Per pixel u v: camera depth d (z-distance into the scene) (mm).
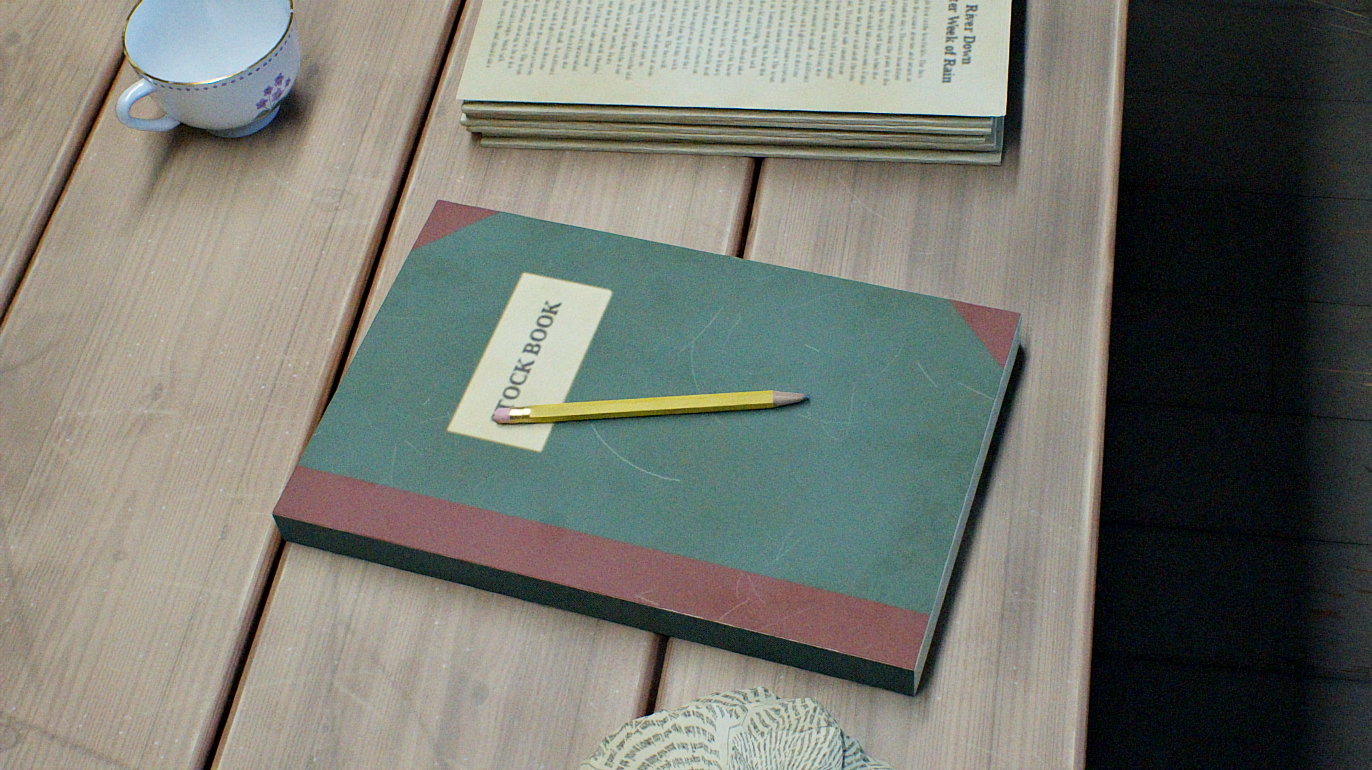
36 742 859
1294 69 2127
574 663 858
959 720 827
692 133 1018
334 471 902
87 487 938
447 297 957
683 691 846
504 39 1042
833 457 883
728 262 955
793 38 1023
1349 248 1978
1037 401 918
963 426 886
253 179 1047
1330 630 1731
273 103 1039
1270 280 1963
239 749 848
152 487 934
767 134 1010
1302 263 1972
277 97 1038
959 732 823
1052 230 977
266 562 905
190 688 868
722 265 954
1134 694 1712
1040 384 924
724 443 892
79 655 883
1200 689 1709
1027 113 1025
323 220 1025
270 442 944
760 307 937
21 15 1140
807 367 913
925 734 824
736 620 838
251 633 890
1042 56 1048
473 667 862
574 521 875
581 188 1022
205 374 972
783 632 833
